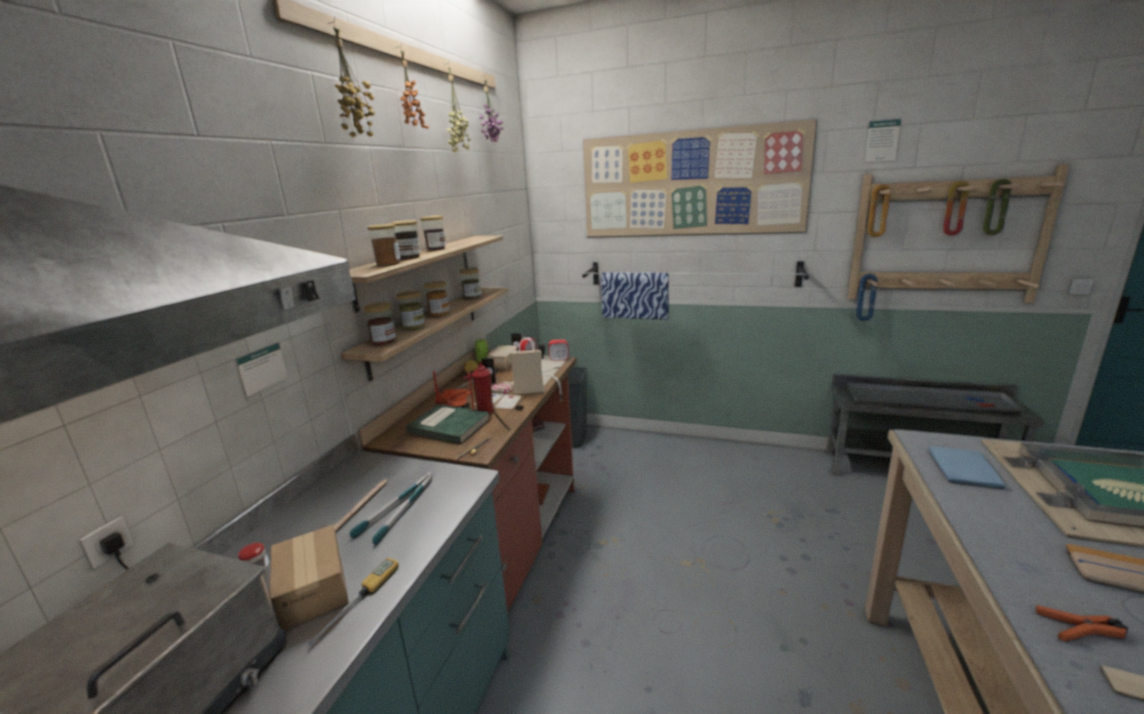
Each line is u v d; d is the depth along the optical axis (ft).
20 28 3.165
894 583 6.446
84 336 2.108
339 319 5.892
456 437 6.225
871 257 9.379
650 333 11.271
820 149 9.083
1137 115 7.619
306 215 5.363
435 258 6.715
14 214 2.193
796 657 6.339
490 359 7.886
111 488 3.739
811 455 10.674
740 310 10.466
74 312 2.107
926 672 6.057
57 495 3.435
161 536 4.092
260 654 3.393
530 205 11.206
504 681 6.264
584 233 11.015
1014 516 4.516
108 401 3.694
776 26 8.702
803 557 7.935
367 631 3.675
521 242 10.924
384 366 6.713
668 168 9.979
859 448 9.667
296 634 3.686
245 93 4.633
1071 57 7.645
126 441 3.818
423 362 7.579
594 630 6.889
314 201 5.457
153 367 2.368
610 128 10.129
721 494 9.585
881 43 8.319
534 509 7.635
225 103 4.456
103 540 3.649
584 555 8.260
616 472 10.498
